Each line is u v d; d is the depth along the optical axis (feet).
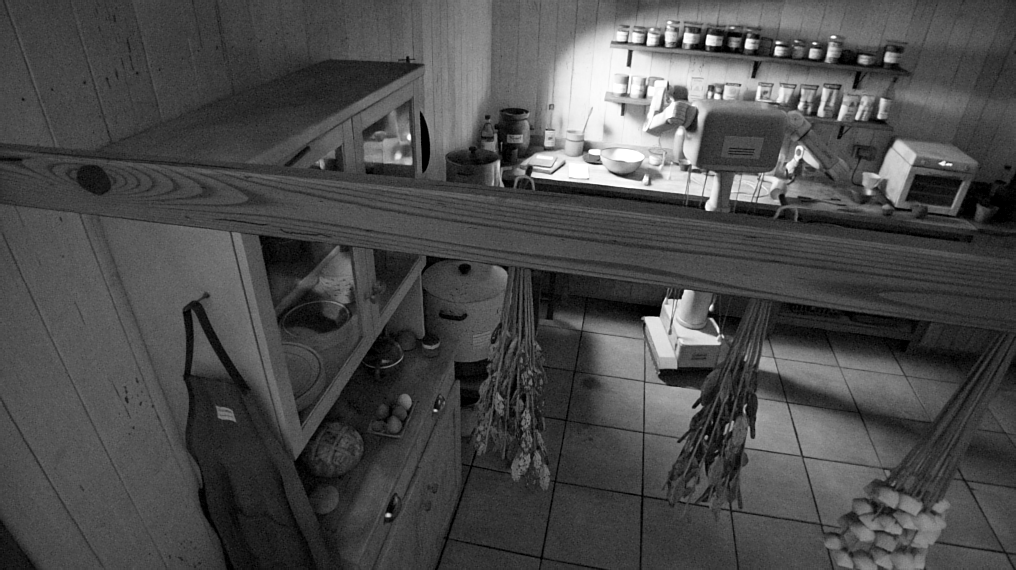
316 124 3.490
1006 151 10.648
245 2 4.123
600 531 7.797
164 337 3.526
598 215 1.187
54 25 2.712
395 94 4.761
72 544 3.221
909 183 9.997
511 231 1.249
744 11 10.493
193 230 3.023
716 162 8.747
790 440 9.295
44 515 3.016
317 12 5.122
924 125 10.768
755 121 8.399
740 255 1.163
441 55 8.766
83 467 3.251
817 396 10.233
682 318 10.650
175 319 3.417
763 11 10.419
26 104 2.638
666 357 10.452
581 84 11.869
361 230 1.330
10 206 2.635
